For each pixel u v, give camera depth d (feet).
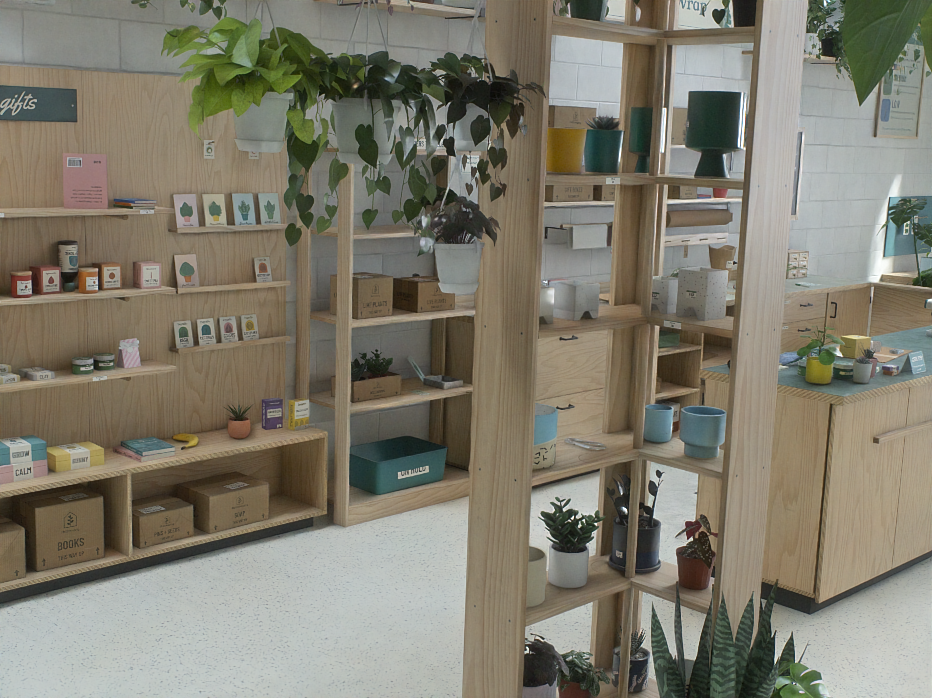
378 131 7.683
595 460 9.773
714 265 25.612
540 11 8.605
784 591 15.995
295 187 7.722
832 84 29.046
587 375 21.132
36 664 13.561
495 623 9.567
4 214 14.762
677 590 9.569
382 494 19.219
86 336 16.448
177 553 16.942
